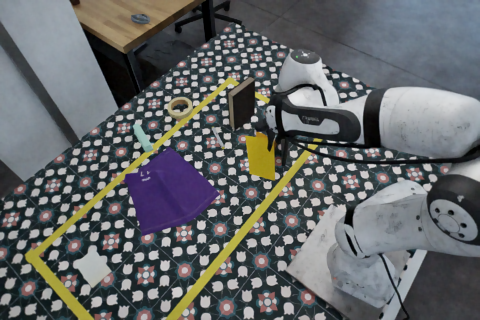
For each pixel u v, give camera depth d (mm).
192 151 1351
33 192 1256
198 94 1537
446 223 458
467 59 2706
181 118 1451
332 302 997
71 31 1670
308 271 1051
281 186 1249
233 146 1361
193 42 2907
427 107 492
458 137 463
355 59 2732
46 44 1603
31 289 1051
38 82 1632
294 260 1072
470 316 1619
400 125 523
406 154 1320
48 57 1643
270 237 1136
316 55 764
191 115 1463
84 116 2004
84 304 1022
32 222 1185
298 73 760
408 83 2559
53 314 1007
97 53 2560
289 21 3056
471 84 2539
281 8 3181
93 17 1841
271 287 1042
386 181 1252
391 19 3044
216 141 1378
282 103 709
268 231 1149
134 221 1180
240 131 1406
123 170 1305
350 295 1007
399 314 1632
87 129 2074
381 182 1250
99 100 2035
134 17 1806
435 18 3039
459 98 475
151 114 1472
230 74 1611
